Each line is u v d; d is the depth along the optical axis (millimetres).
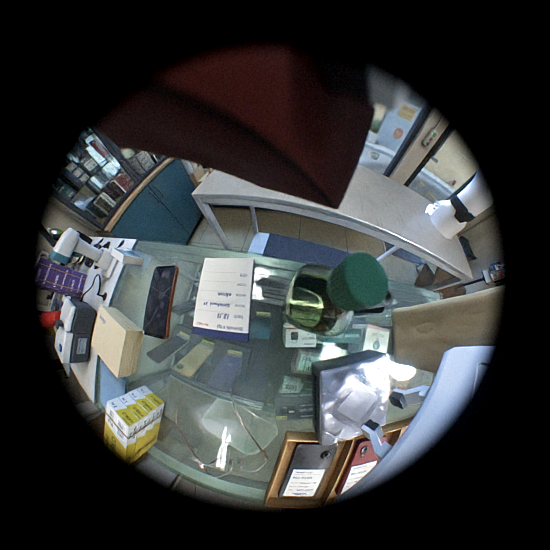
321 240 1361
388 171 865
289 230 1416
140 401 112
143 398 122
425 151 474
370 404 106
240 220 1494
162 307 199
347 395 119
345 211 290
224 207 1600
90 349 160
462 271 216
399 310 172
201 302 203
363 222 281
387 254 836
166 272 225
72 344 113
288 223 1453
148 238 815
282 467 97
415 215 302
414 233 270
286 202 309
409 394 66
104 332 144
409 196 346
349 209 294
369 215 288
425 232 274
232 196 329
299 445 110
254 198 322
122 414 72
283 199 306
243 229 1442
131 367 148
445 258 237
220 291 209
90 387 119
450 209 211
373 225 276
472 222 626
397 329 168
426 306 118
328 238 1370
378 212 294
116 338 142
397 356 150
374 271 50
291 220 1469
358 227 305
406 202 326
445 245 256
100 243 301
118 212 515
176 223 1094
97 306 207
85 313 162
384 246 1329
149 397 131
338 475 71
